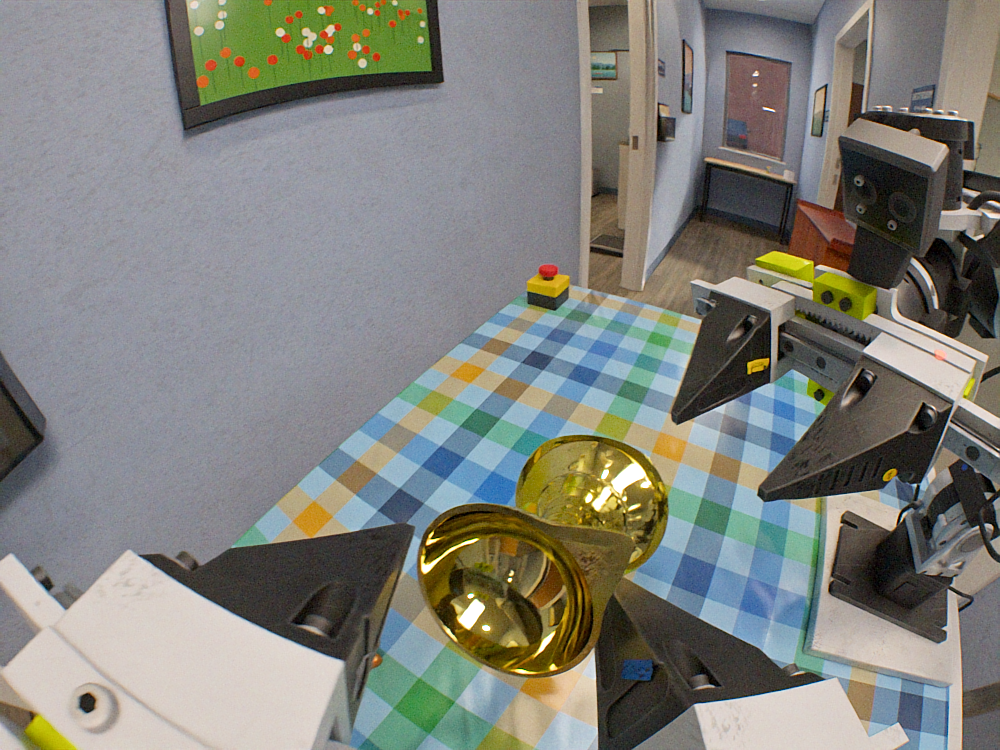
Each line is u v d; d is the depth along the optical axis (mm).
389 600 86
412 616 353
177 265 375
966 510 161
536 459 168
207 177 363
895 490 381
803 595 312
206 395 470
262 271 496
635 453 148
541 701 279
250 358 524
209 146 345
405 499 472
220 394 492
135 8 160
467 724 263
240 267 461
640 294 2500
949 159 79
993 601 203
